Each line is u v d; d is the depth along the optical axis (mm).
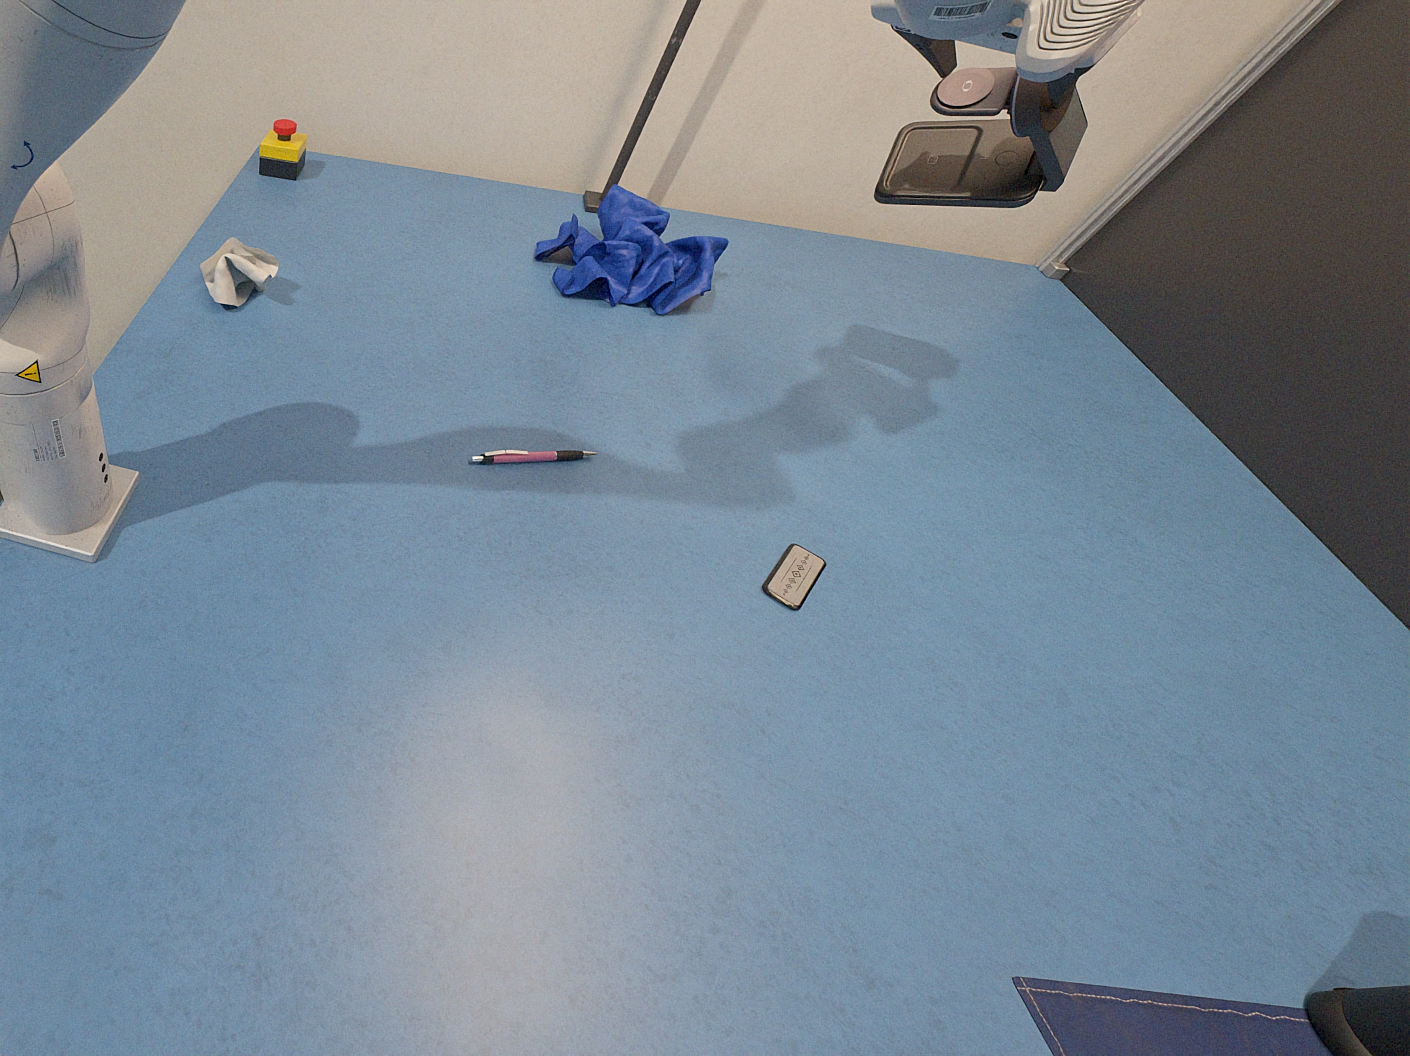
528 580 609
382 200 1113
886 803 488
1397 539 628
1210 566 650
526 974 412
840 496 695
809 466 723
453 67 1112
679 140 1097
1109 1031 403
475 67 1103
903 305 951
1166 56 879
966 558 645
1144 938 437
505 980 410
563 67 1070
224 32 1170
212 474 683
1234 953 433
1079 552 655
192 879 440
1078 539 667
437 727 514
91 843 452
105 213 1500
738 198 1133
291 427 735
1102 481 724
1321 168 747
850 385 822
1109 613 608
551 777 492
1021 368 858
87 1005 394
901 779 501
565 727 518
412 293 925
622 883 447
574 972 414
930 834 475
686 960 420
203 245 992
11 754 489
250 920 426
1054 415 797
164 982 403
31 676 530
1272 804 498
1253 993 419
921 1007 408
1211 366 803
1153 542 668
